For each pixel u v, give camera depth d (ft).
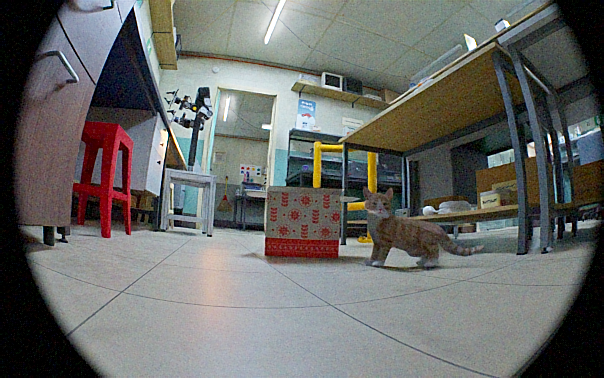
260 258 3.017
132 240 2.893
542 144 2.064
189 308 0.924
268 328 0.839
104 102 4.056
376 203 2.671
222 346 0.630
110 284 0.927
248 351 0.624
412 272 2.095
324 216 3.550
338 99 14.298
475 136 5.198
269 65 13.302
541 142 2.073
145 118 4.563
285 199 3.553
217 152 24.197
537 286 0.923
